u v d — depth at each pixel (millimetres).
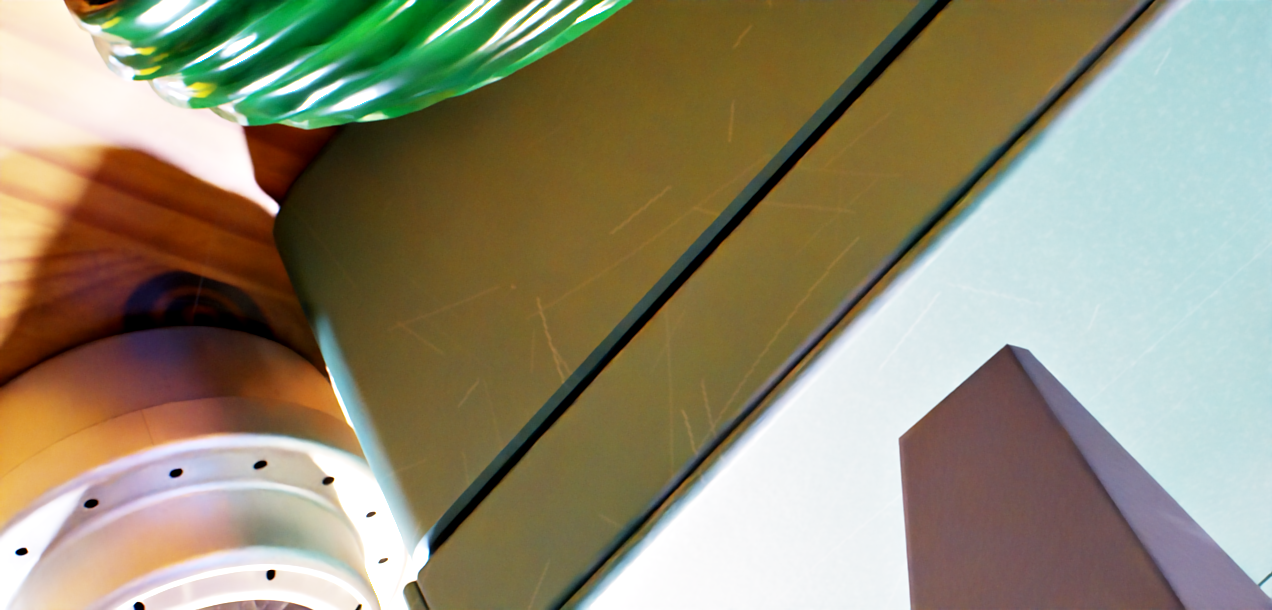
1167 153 248
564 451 266
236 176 307
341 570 318
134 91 288
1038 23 239
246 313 328
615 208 270
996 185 238
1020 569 120
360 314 293
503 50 160
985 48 242
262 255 321
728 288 256
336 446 320
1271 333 287
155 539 302
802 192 253
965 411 126
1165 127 244
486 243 282
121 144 293
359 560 326
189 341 319
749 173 258
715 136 263
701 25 268
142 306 317
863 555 280
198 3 147
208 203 309
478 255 282
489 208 283
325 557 315
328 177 303
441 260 286
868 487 269
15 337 309
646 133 269
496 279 279
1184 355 281
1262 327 285
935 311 249
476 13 153
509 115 284
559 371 269
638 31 274
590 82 277
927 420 128
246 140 304
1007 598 120
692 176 263
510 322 276
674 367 259
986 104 241
